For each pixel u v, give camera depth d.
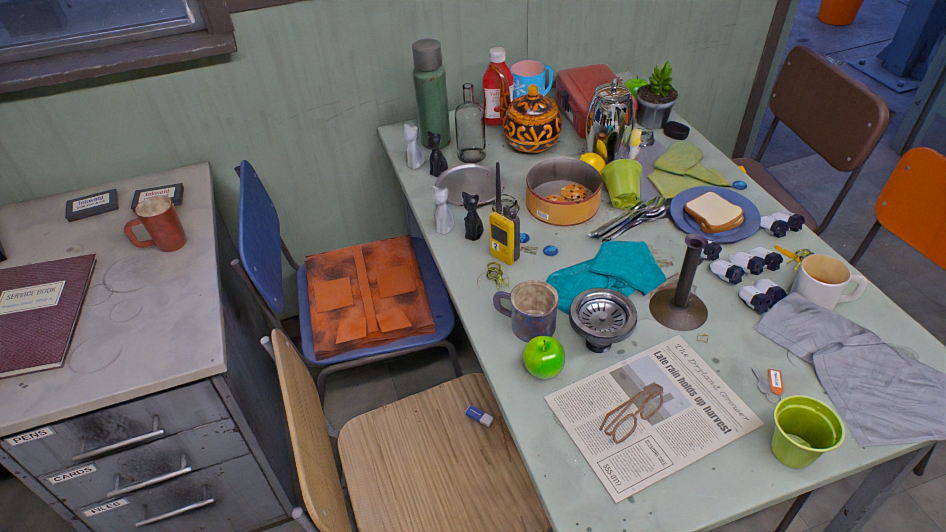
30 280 1.340
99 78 1.452
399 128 1.737
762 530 1.640
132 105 1.514
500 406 1.097
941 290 2.194
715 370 1.118
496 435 1.369
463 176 1.553
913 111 2.650
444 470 1.316
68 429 1.197
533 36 1.741
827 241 2.394
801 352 1.133
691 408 1.061
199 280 1.343
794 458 0.957
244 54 1.521
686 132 1.611
